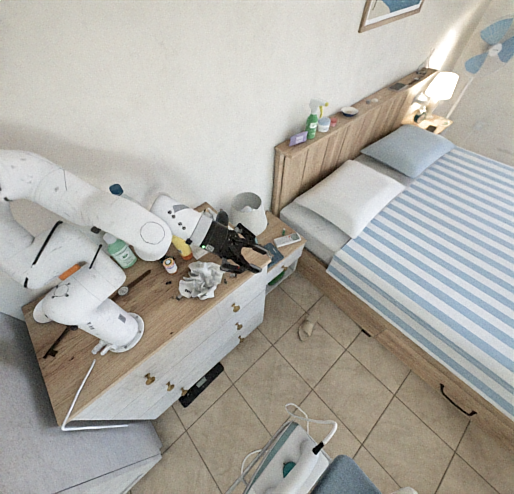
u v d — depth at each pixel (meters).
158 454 1.158
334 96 1.325
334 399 1.364
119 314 0.664
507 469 1.178
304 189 1.655
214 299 0.838
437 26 1.633
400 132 1.874
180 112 0.798
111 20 0.556
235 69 0.836
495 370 0.989
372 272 1.266
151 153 0.817
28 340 0.827
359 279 1.322
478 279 1.231
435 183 1.686
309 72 1.085
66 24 0.514
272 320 1.642
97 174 0.741
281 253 1.372
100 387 0.683
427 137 1.830
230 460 1.216
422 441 1.247
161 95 0.727
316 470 0.515
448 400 1.302
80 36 0.539
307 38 0.963
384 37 1.305
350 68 1.269
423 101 2.174
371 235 1.417
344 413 1.324
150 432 1.222
